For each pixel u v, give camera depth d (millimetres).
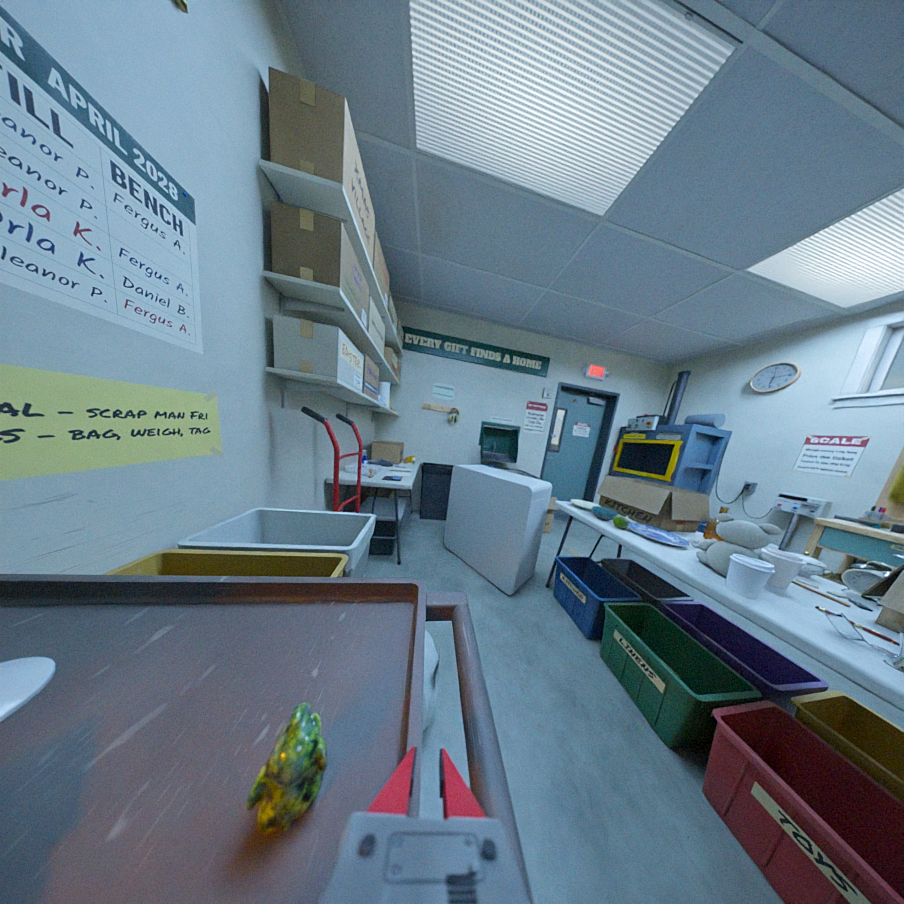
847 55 660
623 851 563
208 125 552
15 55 304
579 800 639
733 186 1010
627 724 838
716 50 681
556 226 1308
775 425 2002
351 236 921
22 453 345
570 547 2319
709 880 537
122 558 478
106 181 399
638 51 702
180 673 194
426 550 1894
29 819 119
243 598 277
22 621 218
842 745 630
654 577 1441
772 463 1997
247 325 728
